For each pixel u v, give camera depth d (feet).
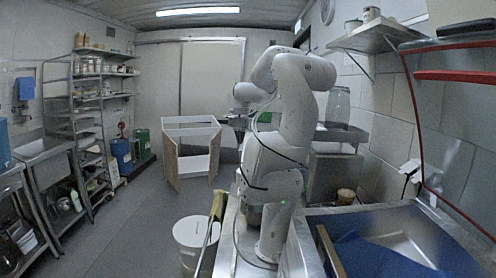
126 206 6.273
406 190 1.967
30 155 3.415
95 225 4.775
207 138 11.130
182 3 7.199
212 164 8.541
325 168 2.672
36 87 3.812
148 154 10.325
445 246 0.822
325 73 1.437
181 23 9.942
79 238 3.937
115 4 5.922
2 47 1.854
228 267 1.676
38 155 2.865
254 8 7.929
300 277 0.891
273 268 1.562
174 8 7.541
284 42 10.283
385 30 1.606
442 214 1.079
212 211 2.676
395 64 2.295
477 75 0.497
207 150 11.274
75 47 5.333
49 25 3.721
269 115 10.938
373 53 2.733
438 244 0.905
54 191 4.558
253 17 9.244
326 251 1.024
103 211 5.605
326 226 1.354
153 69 10.557
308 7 6.502
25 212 2.887
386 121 2.570
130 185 7.816
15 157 2.357
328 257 0.976
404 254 1.108
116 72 7.838
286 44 10.306
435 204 1.182
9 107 2.644
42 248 2.319
